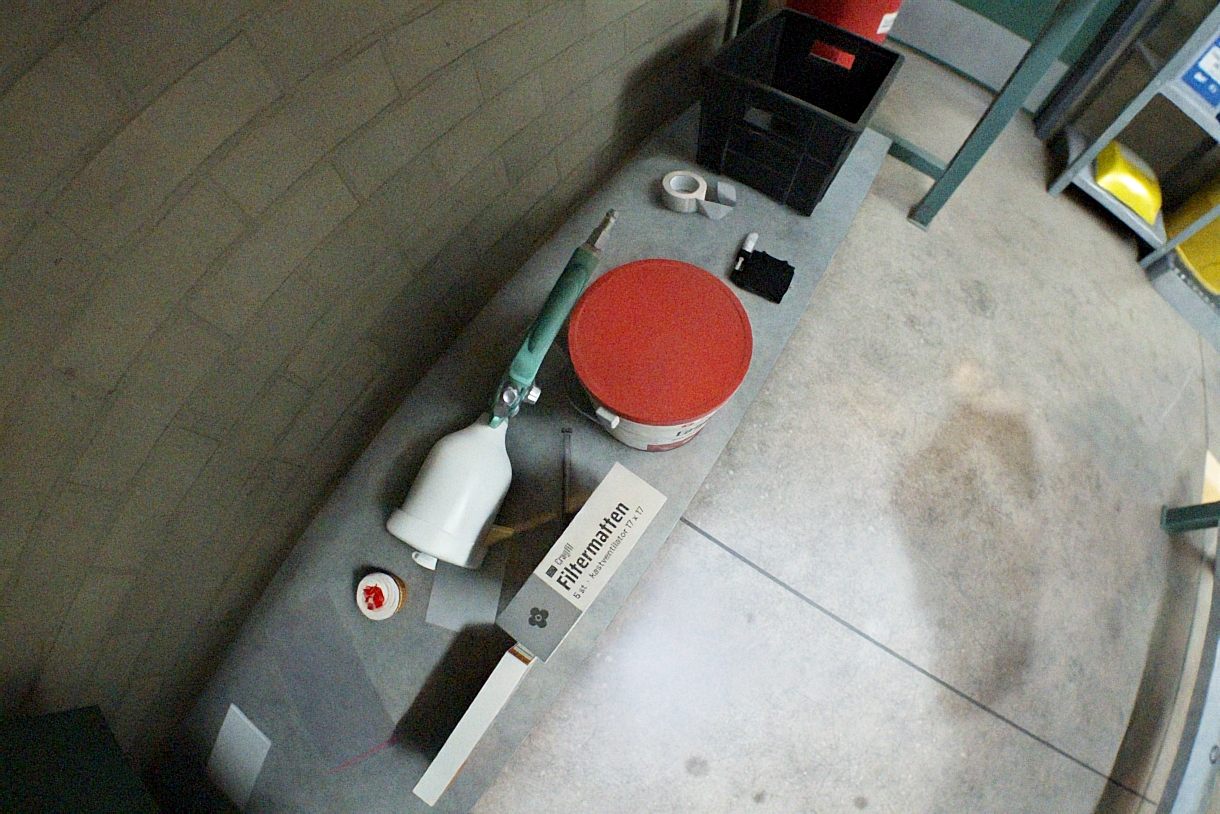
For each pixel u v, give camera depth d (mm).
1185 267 869
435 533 429
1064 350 843
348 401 565
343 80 310
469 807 424
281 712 455
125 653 344
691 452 587
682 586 694
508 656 419
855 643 647
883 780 556
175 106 203
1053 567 666
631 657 654
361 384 572
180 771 402
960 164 771
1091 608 627
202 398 352
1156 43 639
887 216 982
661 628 670
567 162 696
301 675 477
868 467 757
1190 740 364
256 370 402
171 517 365
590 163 757
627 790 574
